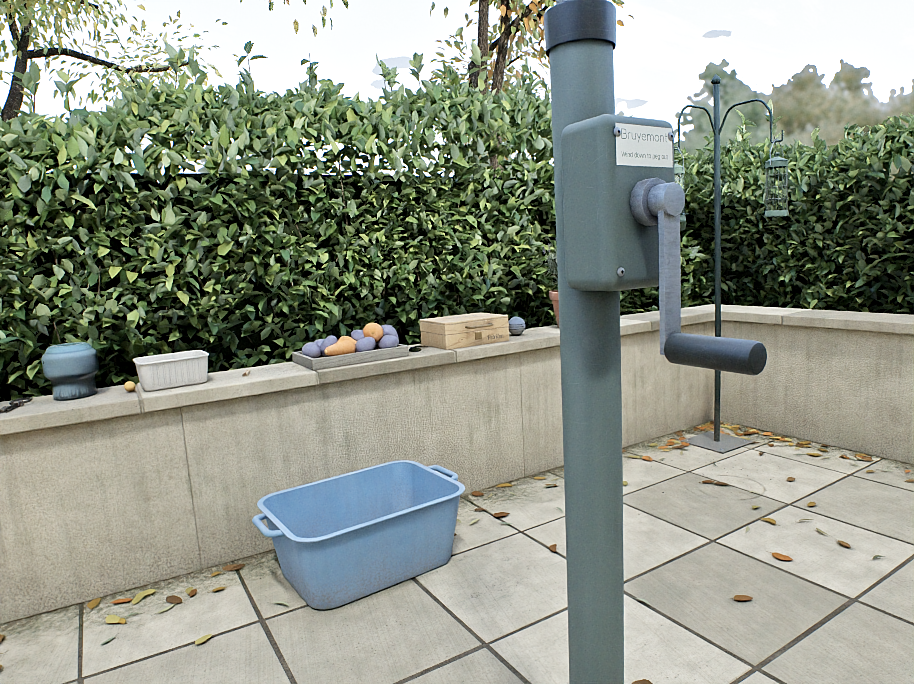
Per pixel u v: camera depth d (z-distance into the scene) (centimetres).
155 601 161.6
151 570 170.4
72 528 159.1
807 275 295.2
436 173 255.9
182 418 171.5
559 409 245.0
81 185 191.0
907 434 225.5
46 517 155.7
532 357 235.4
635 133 51.0
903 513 186.5
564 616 146.3
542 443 242.0
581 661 63.1
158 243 198.3
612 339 58.1
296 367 197.2
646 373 269.9
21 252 182.4
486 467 228.7
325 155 235.2
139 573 168.8
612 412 58.9
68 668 134.2
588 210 52.1
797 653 126.8
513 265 295.5
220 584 169.3
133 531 167.1
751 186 307.1
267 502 173.9
